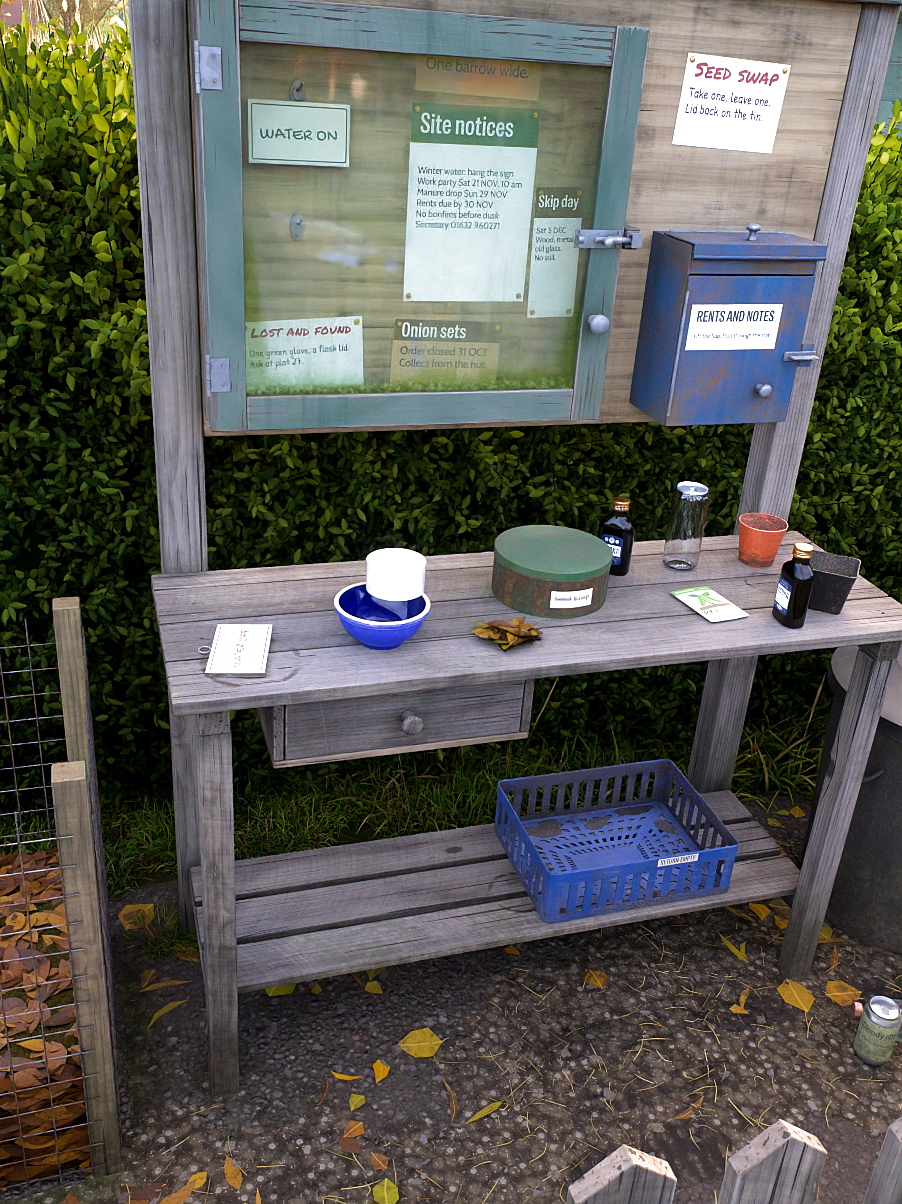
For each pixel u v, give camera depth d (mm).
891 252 2533
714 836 2268
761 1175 804
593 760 2837
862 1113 2019
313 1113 1941
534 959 2299
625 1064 2078
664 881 2159
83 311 2091
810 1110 2016
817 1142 822
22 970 1873
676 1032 2154
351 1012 2144
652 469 2540
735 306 1865
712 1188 1866
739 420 1968
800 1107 2021
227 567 2457
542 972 2268
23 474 2194
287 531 2352
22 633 2349
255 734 2495
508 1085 2019
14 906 2003
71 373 2056
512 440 2513
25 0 46956
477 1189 1834
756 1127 1977
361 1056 2054
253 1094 1967
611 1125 1959
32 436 2095
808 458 2619
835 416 2543
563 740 2884
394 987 2207
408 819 2675
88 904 1570
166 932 2300
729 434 2553
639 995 2231
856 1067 2110
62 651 1929
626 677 2834
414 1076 2023
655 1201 778
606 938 2367
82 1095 1735
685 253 1820
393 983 2216
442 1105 1972
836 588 1926
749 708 3017
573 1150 1910
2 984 1844
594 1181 759
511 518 2589
